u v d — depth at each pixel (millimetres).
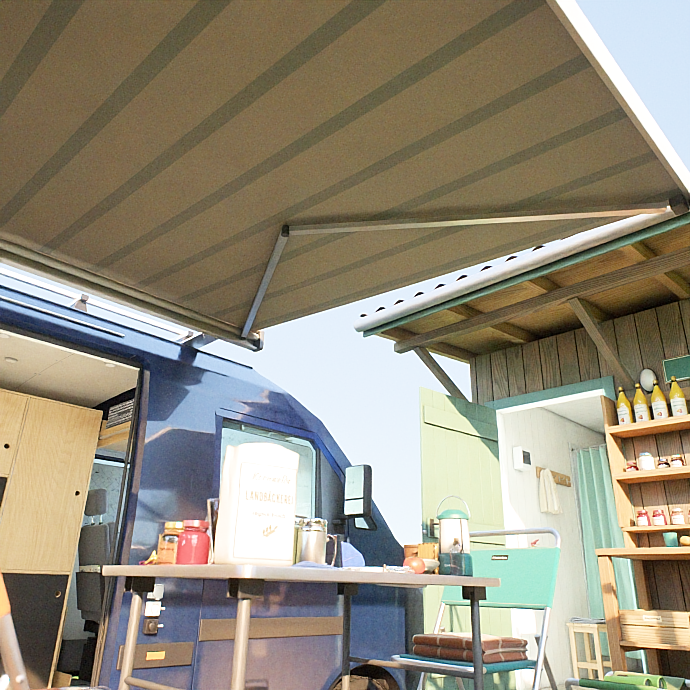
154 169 2077
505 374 4771
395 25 1428
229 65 1592
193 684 2847
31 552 3639
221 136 1873
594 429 6332
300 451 3843
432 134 1781
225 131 1849
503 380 4768
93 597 3903
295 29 1463
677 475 3547
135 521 2841
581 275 3761
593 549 5451
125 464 3062
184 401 3282
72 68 1649
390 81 1596
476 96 1623
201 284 3026
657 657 3410
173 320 3292
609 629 3156
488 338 4897
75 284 2920
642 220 2994
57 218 2489
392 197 2116
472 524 4100
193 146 1934
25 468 3733
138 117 1824
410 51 1497
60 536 3780
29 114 1856
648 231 3049
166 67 1618
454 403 4376
